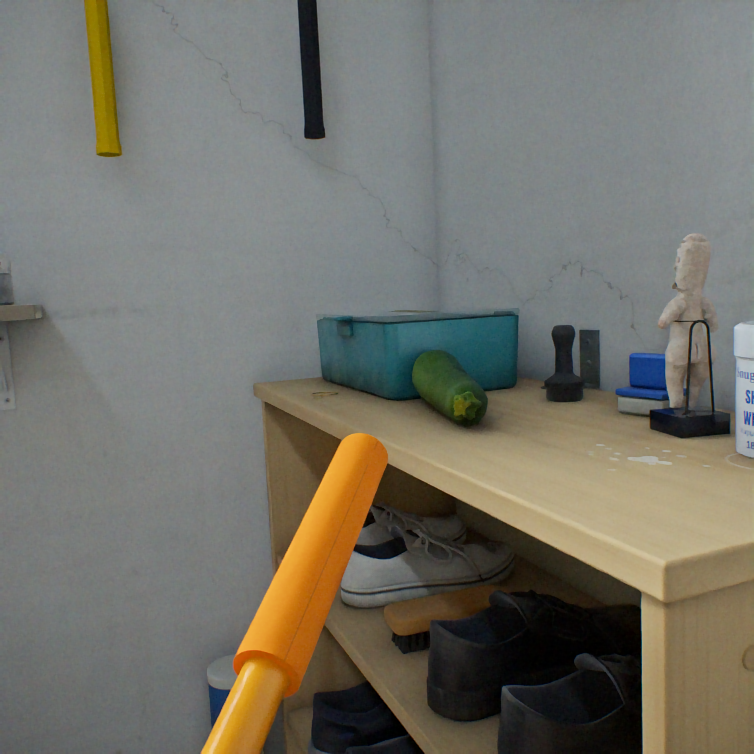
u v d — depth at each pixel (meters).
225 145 0.999
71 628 0.977
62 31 0.912
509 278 0.951
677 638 0.315
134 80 0.949
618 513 0.364
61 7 0.910
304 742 0.956
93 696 0.996
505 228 0.950
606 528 0.343
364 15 1.058
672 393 0.542
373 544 0.936
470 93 1.001
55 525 0.959
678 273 0.528
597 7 0.755
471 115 1.003
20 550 0.945
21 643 0.955
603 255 0.779
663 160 0.690
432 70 1.095
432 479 0.494
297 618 0.274
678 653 0.316
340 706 0.935
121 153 0.914
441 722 0.595
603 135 0.763
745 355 0.453
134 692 1.016
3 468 0.929
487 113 0.965
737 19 0.603
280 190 1.033
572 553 0.355
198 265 0.999
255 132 1.013
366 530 0.925
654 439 0.527
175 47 0.964
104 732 1.006
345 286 1.082
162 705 1.033
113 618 0.997
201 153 0.988
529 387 0.823
